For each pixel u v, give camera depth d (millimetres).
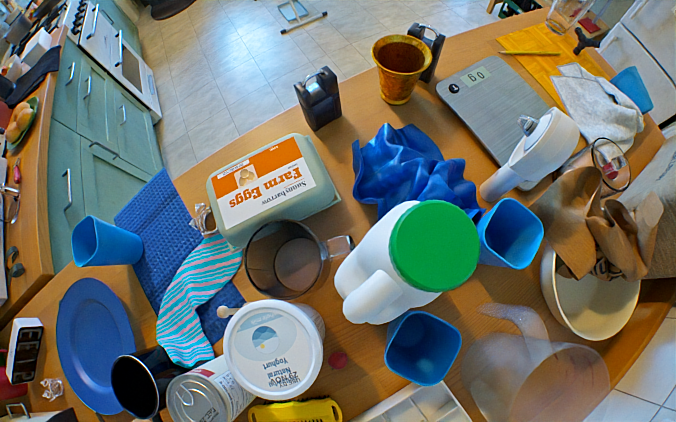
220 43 1679
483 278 323
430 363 244
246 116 1475
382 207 322
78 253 265
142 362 225
